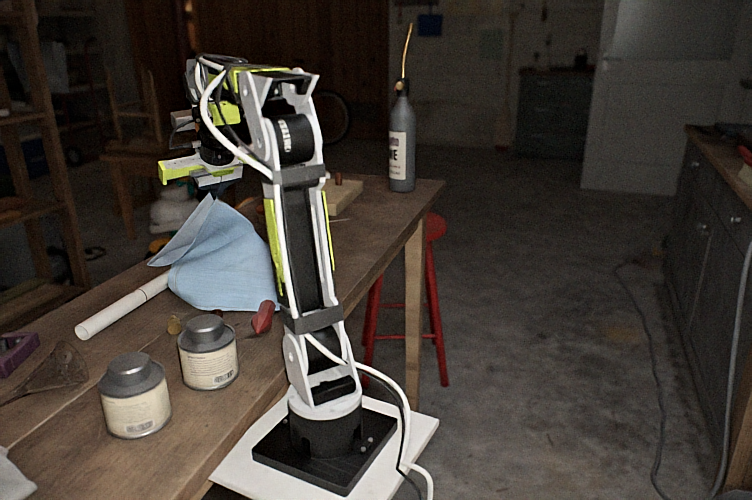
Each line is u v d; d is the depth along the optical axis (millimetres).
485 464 1836
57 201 2623
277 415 819
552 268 3256
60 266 2992
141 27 7204
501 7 5723
